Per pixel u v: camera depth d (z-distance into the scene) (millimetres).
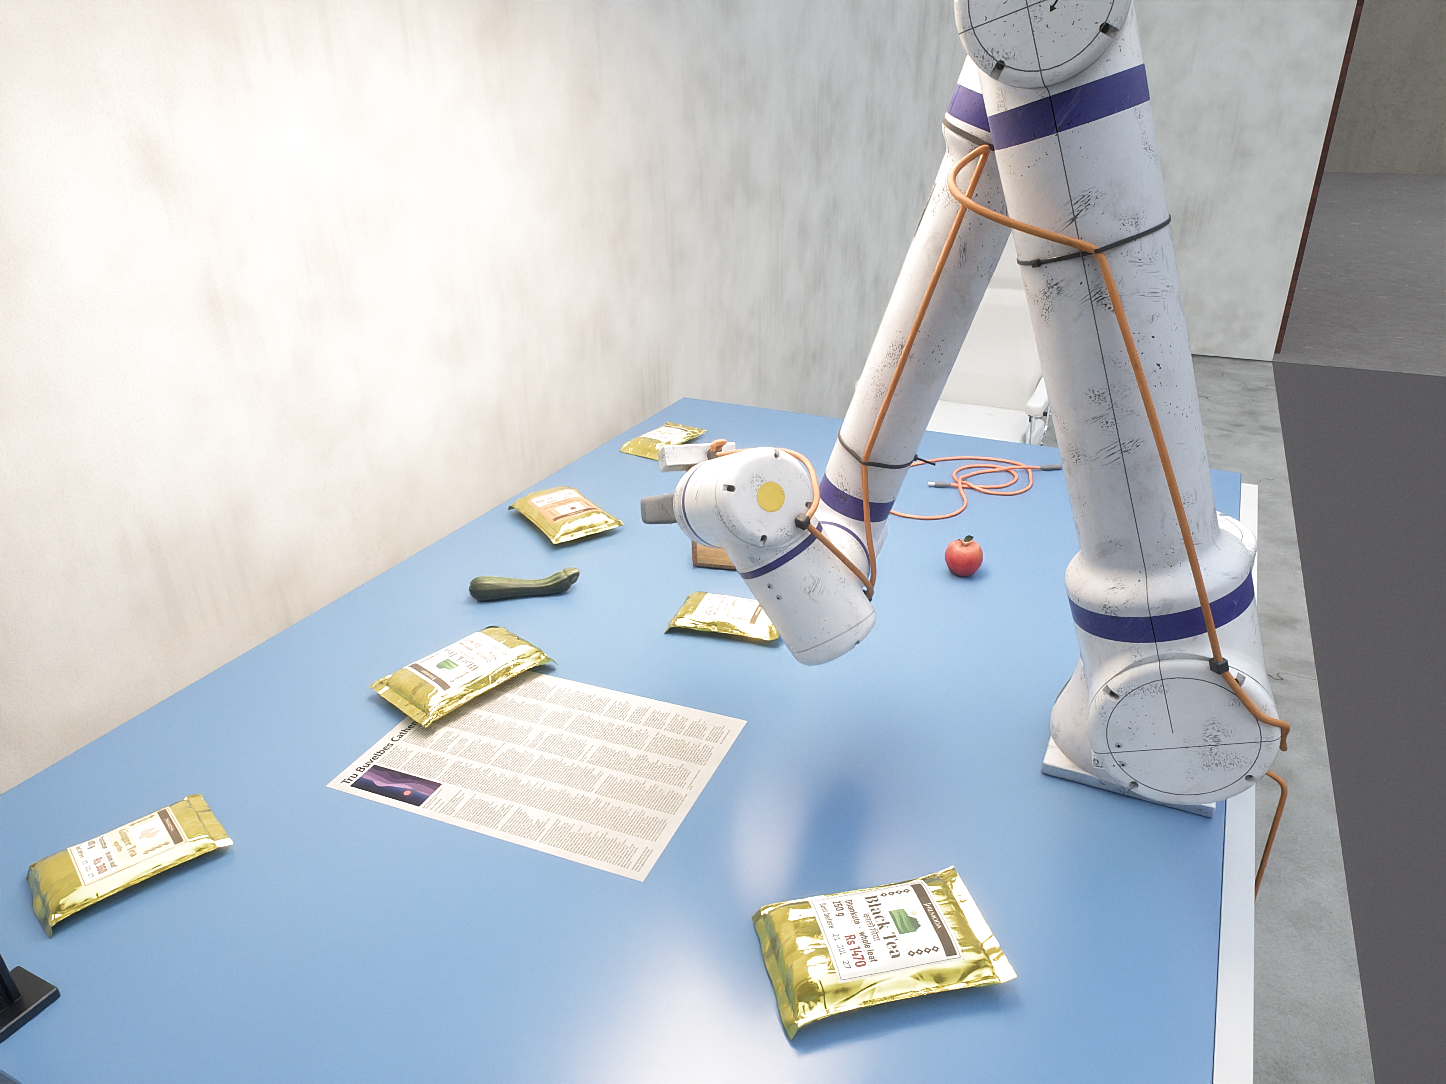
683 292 2722
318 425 1623
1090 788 1128
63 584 1281
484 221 1912
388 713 1279
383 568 1822
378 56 1604
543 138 2035
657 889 998
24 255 1170
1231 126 5439
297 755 1202
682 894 991
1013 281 3237
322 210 1555
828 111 3491
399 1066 824
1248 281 5717
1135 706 863
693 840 1061
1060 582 1578
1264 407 5069
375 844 1061
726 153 2815
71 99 1187
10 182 1142
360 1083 810
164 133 1300
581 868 1025
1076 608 891
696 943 936
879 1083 804
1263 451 4497
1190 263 5803
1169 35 5383
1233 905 973
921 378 985
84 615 1314
